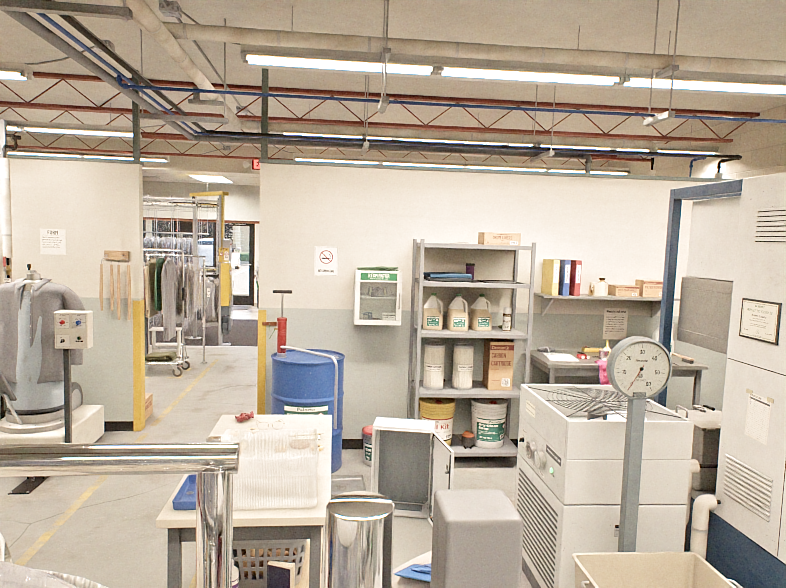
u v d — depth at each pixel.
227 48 4.516
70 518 3.813
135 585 3.115
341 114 6.762
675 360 4.955
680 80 3.937
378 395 5.166
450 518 0.209
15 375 4.508
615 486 2.786
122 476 4.479
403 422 4.016
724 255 3.022
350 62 3.661
